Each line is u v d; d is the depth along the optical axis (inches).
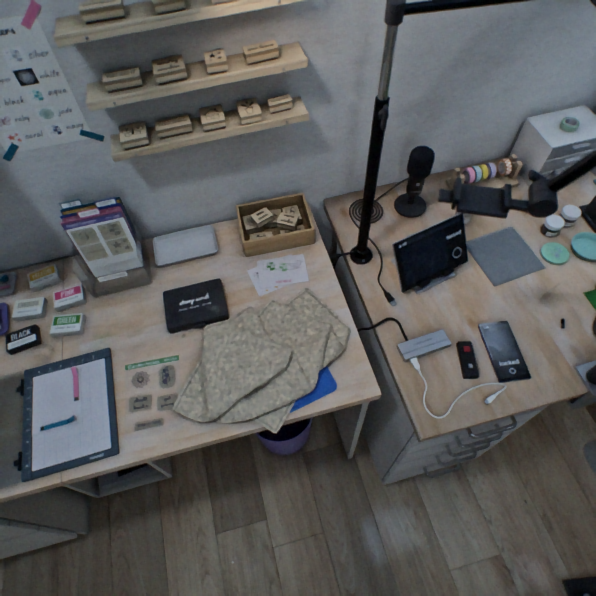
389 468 54.69
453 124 47.39
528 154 49.66
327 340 40.69
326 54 37.40
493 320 42.34
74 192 42.27
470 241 47.17
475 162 53.20
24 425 38.43
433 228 41.90
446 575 56.93
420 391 39.12
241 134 38.28
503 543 58.45
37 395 39.87
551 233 46.39
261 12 33.40
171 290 44.41
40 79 33.26
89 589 58.06
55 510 54.38
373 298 44.26
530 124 48.23
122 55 33.39
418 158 43.51
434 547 58.60
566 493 61.14
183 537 60.69
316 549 59.16
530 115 49.18
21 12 29.60
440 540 58.98
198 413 38.28
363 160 48.34
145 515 62.34
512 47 41.46
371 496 62.16
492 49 41.09
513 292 43.81
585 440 64.60
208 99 38.01
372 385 39.21
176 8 29.56
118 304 44.93
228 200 48.11
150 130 38.45
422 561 57.85
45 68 32.73
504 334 41.17
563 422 66.07
